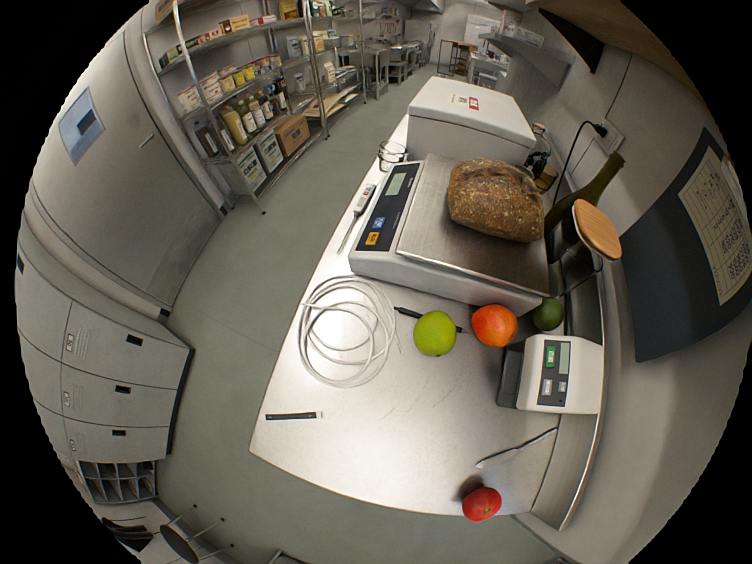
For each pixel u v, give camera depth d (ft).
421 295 1.288
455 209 0.946
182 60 1.433
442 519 2.304
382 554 1.931
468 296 1.140
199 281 4.248
